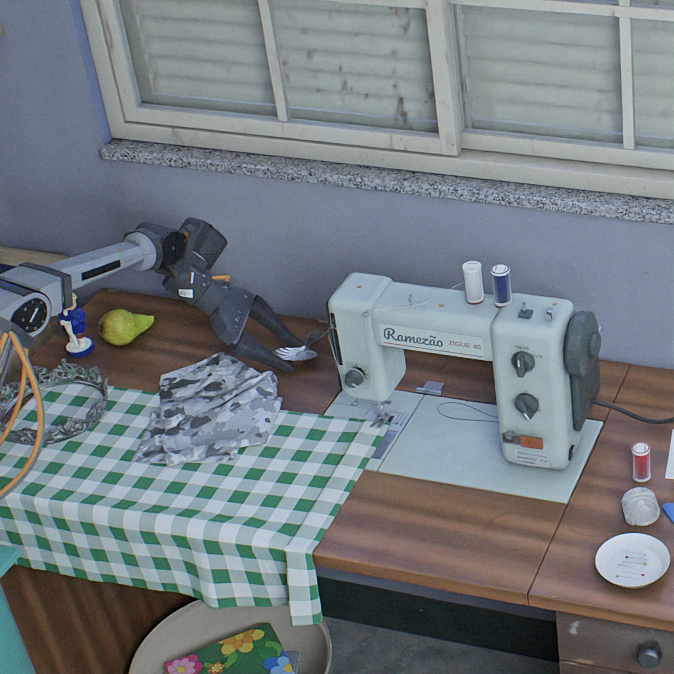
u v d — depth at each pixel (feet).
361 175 7.031
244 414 6.651
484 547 5.971
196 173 7.324
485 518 6.125
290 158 7.203
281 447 6.554
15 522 6.375
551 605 5.734
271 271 7.547
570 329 5.994
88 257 6.241
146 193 7.487
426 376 7.012
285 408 6.810
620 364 7.067
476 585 5.788
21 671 6.071
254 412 6.662
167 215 7.531
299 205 7.258
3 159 7.631
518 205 6.845
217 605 6.217
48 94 7.304
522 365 5.998
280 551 5.971
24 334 5.800
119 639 8.064
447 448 6.535
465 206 6.990
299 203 7.251
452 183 6.941
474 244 7.100
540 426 6.230
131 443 6.592
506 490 6.279
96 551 6.302
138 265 6.517
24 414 6.786
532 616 8.474
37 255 7.813
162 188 7.439
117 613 8.018
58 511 6.226
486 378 6.989
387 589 8.690
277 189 7.240
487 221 7.004
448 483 6.336
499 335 6.015
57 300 5.963
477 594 5.815
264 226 7.394
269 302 7.670
